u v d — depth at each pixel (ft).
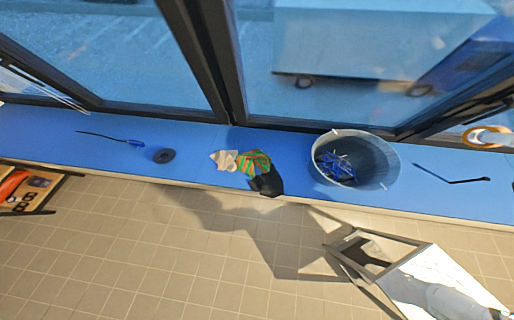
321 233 4.801
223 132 3.106
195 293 4.165
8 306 4.106
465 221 3.146
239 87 1.995
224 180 2.619
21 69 2.373
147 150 2.934
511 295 4.033
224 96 2.304
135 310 4.023
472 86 1.669
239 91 2.067
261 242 4.713
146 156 2.871
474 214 2.294
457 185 2.507
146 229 4.944
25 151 2.972
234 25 1.414
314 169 2.183
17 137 3.138
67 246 4.754
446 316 2.043
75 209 5.283
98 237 4.858
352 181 2.493
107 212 5.217
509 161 2.693
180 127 3.188
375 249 3.916
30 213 4.678
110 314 3.995
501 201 2.376
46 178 5.114
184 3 1.249
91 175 5.879
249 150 2.893
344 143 2.441
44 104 3.416
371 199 2.425
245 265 4.443
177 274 4.371
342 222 4.940
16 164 4.241
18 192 5.045
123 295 4.172
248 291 4.166
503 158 2.722
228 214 5.118
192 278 4.322
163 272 4.399
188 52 1.606
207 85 2.040
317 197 2.455
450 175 2.590
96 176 5.856
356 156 2.527
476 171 2.616
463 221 3.218
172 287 4.235
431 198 2.416
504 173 2.590
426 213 2.313
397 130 2.594
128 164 2.797
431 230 4.787
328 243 4.669
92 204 5.354
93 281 4.329
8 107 3.561
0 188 4.695
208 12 1.234
